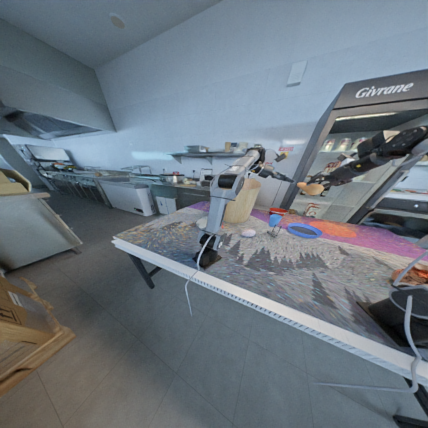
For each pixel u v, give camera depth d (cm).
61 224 111.2
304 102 117.5
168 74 152.9
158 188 179.7
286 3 94.9
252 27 107.5
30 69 149.1
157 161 236.3
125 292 94.3
